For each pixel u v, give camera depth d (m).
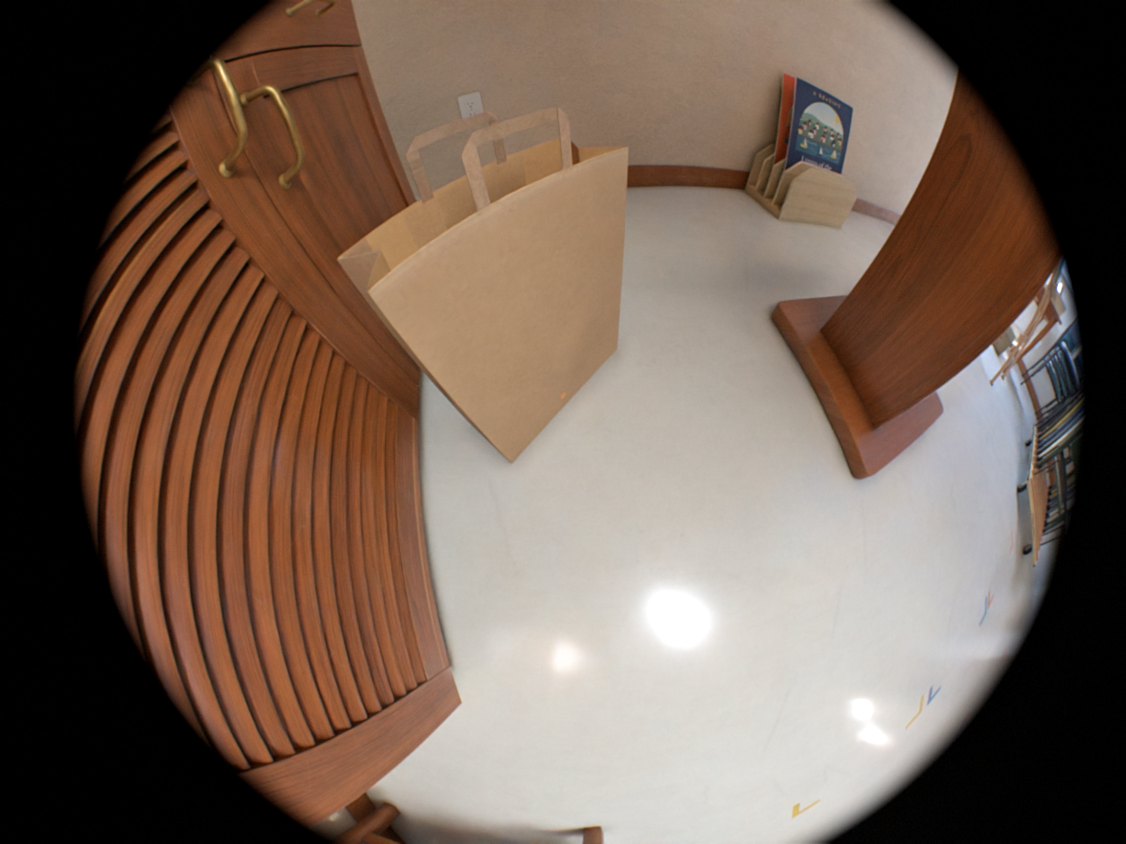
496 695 0.333
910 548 0.360
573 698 0.333
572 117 0.702
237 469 0.121
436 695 0.232
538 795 0.211
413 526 0.368
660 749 0.266
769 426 0.532
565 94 0.621
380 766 0.083
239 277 0.132
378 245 0.222
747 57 0.456
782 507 0.459
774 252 0.798
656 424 0.548
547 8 0.326
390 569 0.283
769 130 0.744
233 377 0.128
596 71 0.556
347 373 0.305
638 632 0.385
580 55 0.497
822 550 0.409
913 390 0.337
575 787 0.225
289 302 0.200
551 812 0.182
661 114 0.716
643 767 0.246
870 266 0.374
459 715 0.306
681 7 0.312
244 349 0.141
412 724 0.162
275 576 0.126
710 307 0.677
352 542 0.240
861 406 0.483
